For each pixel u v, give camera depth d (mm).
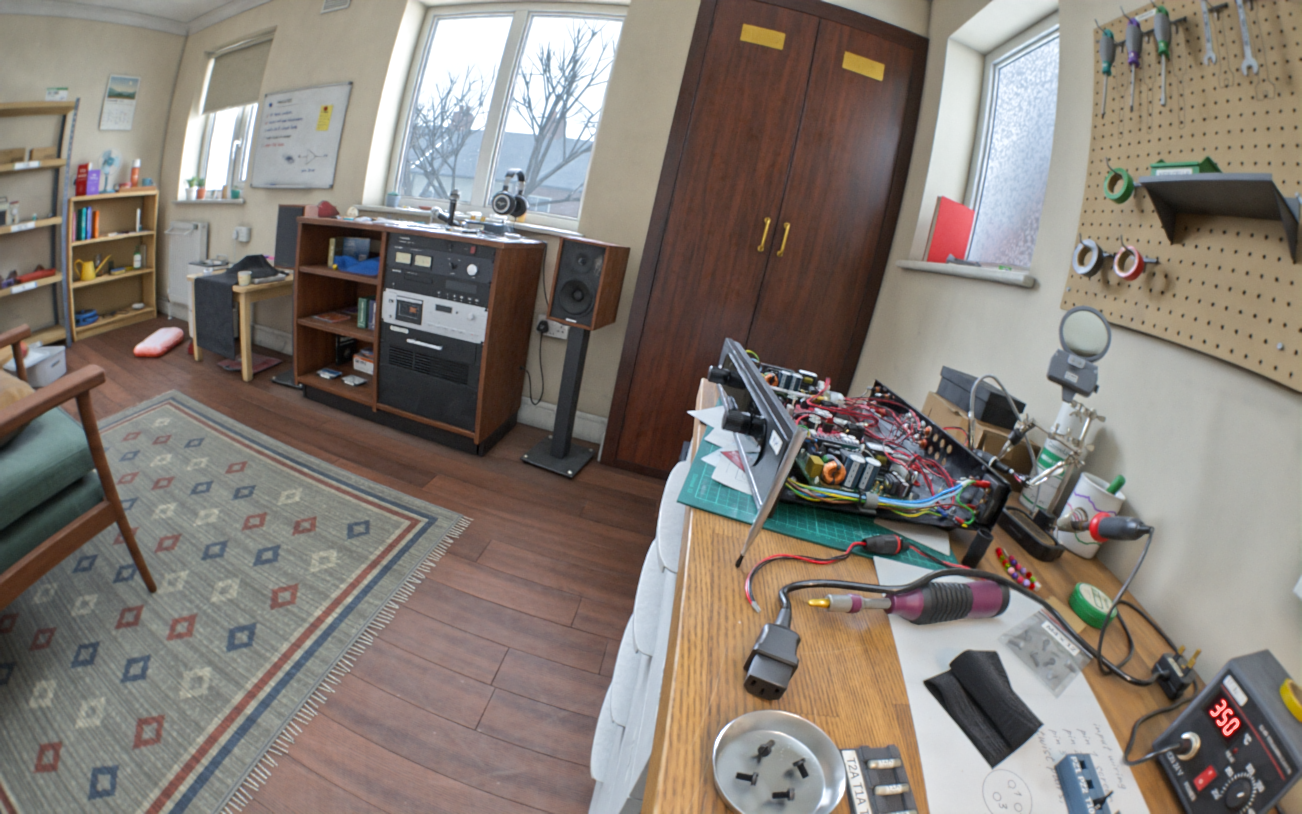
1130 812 106
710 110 1520
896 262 1434
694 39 1431
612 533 1582
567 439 1944
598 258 1592
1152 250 389
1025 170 967
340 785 566
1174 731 130
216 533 994
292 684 715
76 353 1496
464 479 1675
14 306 1082
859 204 1549
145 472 1051
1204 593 241
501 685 919
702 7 1379
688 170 1607
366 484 1467
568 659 1041
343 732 673
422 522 1375
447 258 1578
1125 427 450
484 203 2138
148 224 2085
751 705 223
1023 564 409
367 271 1769
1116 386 480
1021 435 502
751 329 1763
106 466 572
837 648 274
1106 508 413
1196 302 307
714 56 1445
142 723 425
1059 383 434
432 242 1566
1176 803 90
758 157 1554
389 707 771
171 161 2065
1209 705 111
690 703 220
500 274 1583
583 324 1675
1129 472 426
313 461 1487
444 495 1549
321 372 1915
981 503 432
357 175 1971
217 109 2000
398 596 1070
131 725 403
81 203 1451
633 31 1616
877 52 1332
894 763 179
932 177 1298
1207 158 221
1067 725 193
